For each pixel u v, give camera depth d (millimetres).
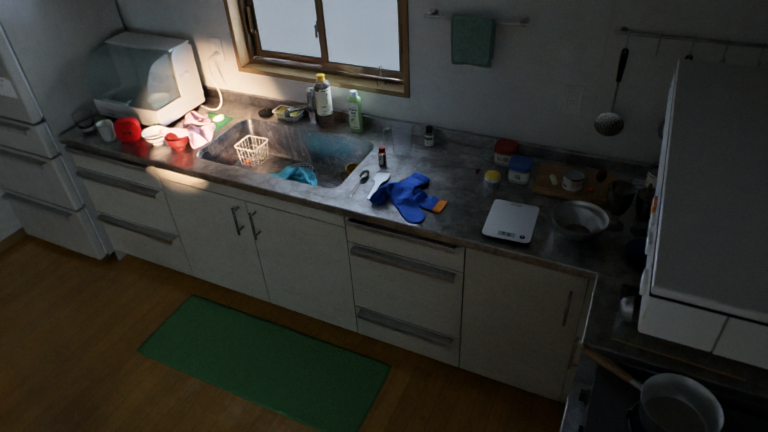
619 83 2038
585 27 1979
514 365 2241
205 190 2482
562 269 1823
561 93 2155
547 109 2218
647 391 1397
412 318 2355
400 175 2286
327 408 2381
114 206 2911
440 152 2414
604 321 1613
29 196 3132
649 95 2016
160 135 2554
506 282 2000
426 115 2484
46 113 2692
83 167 2823
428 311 2283
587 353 1421
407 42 2309
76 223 3047
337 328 2744
